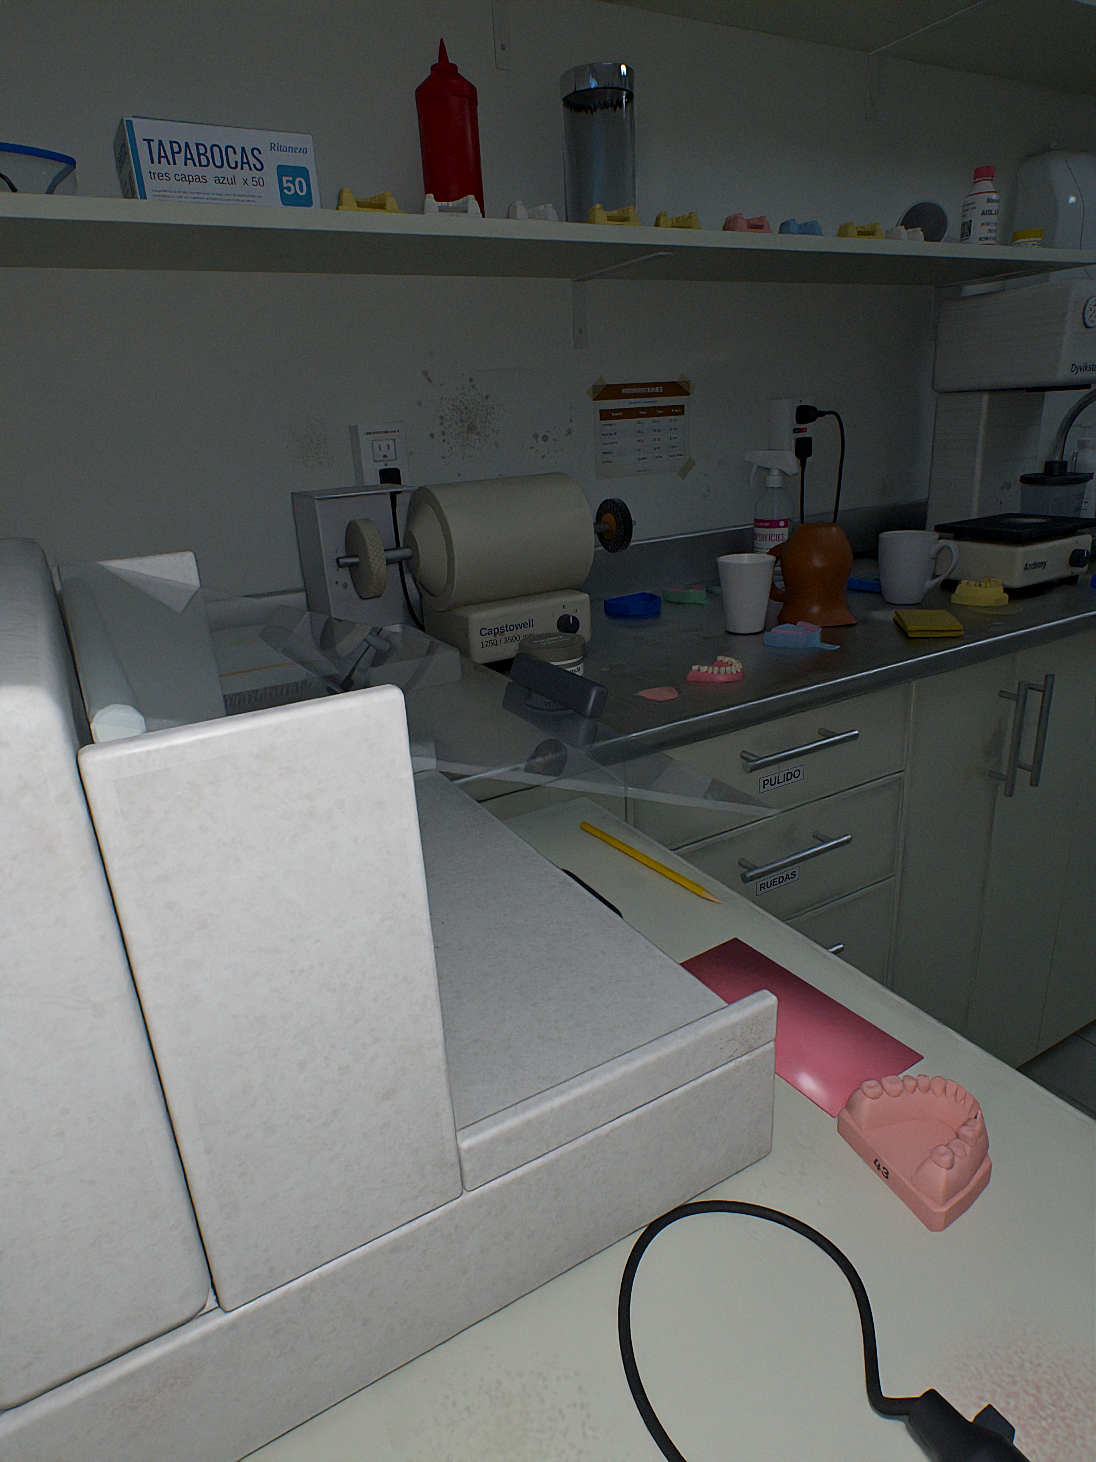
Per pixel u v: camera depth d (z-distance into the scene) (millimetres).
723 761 989
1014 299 1464
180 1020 256
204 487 1169
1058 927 1493
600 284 1372
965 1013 1415
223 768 242
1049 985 1535
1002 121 1695
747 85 1405
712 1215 404
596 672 1077
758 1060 400
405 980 291
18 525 1077
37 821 222
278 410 1189
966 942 1357
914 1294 364
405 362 1256
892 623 1222
